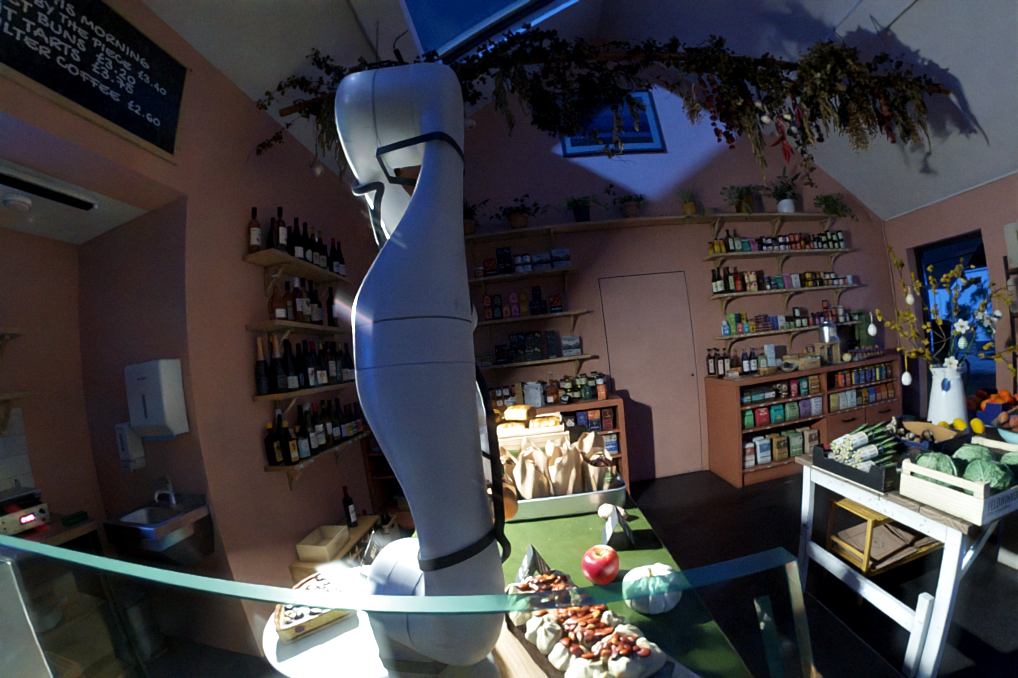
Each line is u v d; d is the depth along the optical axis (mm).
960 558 671
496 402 3371
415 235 246
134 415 1270
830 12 1815
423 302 244
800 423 3226
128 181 1107
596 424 2976
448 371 250
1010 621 783
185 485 1400
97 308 1417
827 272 3284
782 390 2917
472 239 3388
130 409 1270
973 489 645
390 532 2620
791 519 2164
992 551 1138
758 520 2280
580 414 2974
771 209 3375
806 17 1971
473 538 251
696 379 3469
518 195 3518
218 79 1472
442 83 253
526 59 1681
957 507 690
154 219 1382
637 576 586
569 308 3519
